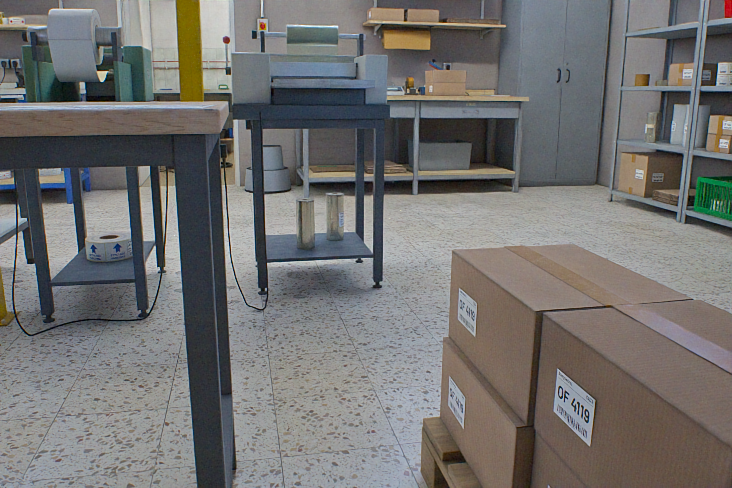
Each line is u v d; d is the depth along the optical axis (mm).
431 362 2032
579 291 1039
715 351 790
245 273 3014
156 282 2858
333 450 1524
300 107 2528
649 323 890
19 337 2195
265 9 5470
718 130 3944
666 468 670
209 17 8833
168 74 8890
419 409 1728
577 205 4936
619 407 754
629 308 953
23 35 2177
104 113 706
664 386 697
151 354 2071
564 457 889
